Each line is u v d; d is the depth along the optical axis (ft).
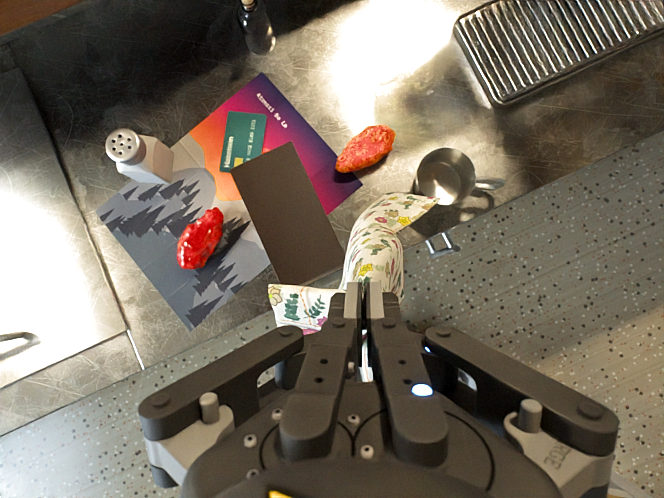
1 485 4.681
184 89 1.926
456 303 4.678
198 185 1.876
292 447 0.311
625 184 4.731
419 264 4.735
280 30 1.935
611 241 4.677
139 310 1.836
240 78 1.920
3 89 1.938
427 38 1.904
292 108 1.894
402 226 1.270
